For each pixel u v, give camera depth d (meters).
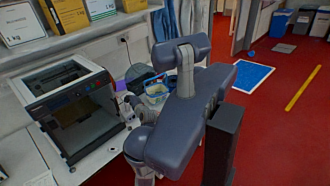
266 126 2.343
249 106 2.655
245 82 3.107
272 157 2.010
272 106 2.608
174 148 0.473
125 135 1.277
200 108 0.581
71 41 1.458
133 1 1.405
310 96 2.687
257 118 2.462
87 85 0.979
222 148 0.612
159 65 0.548
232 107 0.632
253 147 2.127
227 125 0.572
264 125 2.359
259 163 1.971
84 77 0.998
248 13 3.599
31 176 1.110
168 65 0.564
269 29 4.460
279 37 4.282
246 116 2.510
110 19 1.347
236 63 3.625
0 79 1.188
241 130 2.333
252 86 3.003
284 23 4.075
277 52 3.793
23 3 1.015
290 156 1.999
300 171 1.866
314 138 2.143
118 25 1.681
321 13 3.886
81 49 1.459
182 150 0.468
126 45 1.820
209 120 0.596
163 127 0.534
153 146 0.485
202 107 0.583
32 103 0.853
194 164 2.034
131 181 1.960
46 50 1.365
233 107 0.632
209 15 2.565
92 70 1.052
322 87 2.812
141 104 0.915
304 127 2.275
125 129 1.322
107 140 1.237
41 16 1.249
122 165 2.121
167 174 0.468
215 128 0.575
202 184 0.822
